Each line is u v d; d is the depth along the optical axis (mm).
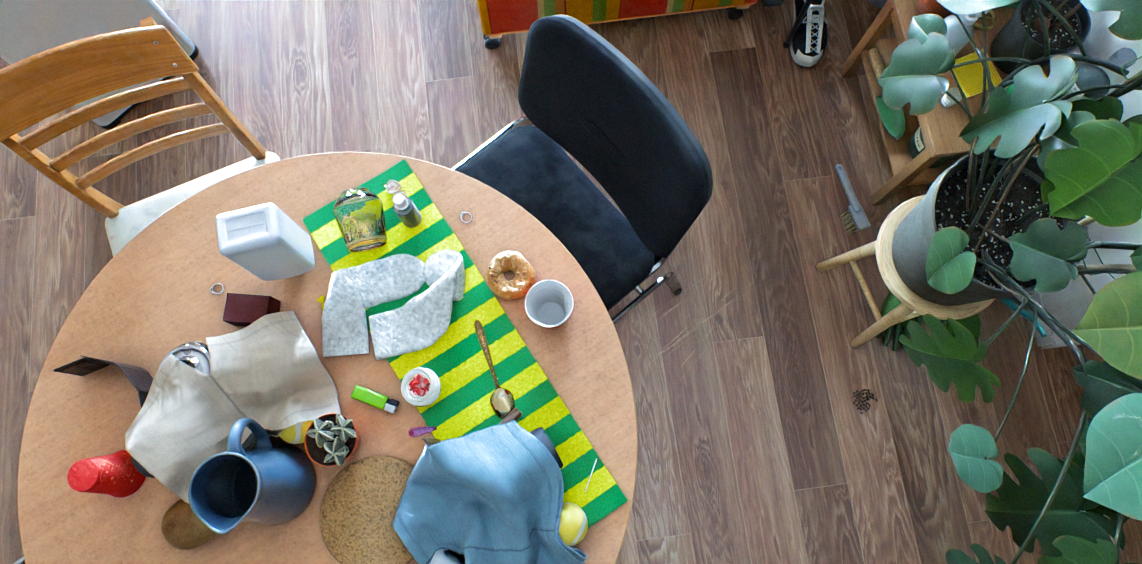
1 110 1296
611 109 1387
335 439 1168
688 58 2242
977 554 1218
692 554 1914
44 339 2055
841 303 2064
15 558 1923
